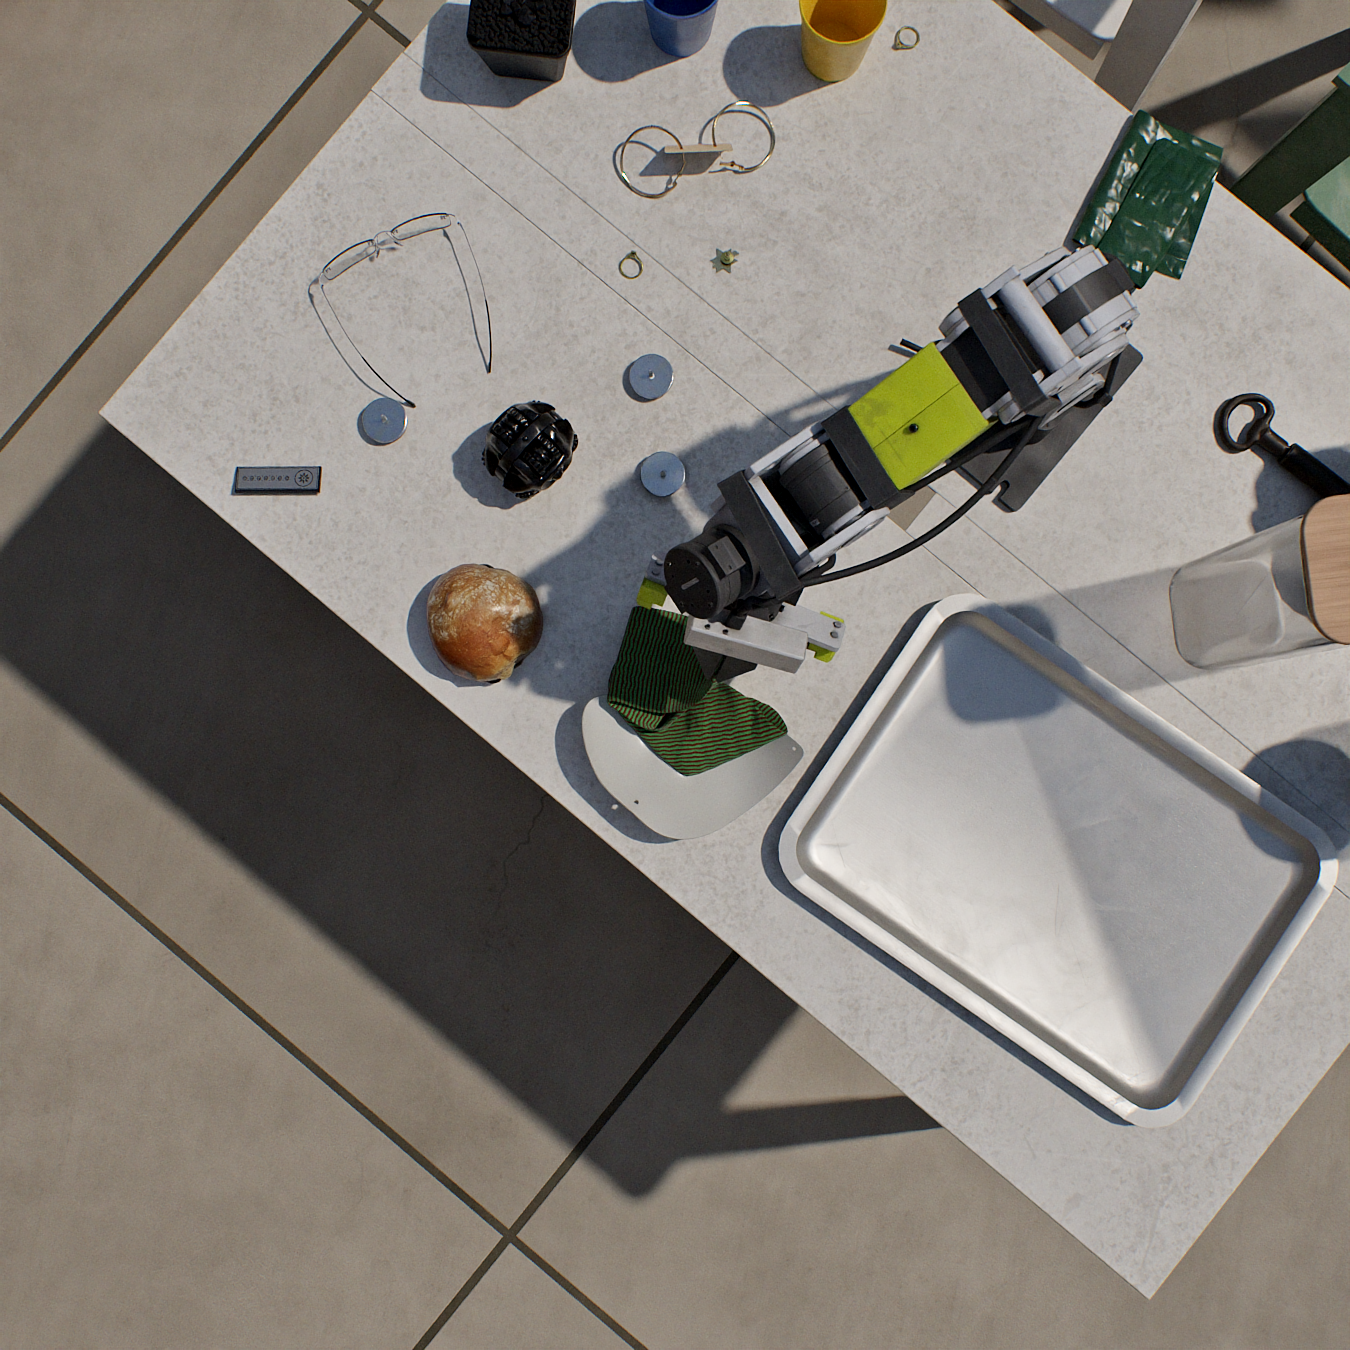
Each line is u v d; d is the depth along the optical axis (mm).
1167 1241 1360
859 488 1093
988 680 1386
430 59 1422
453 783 2091
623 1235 2056
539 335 1407
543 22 1342
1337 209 1680
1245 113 2147
